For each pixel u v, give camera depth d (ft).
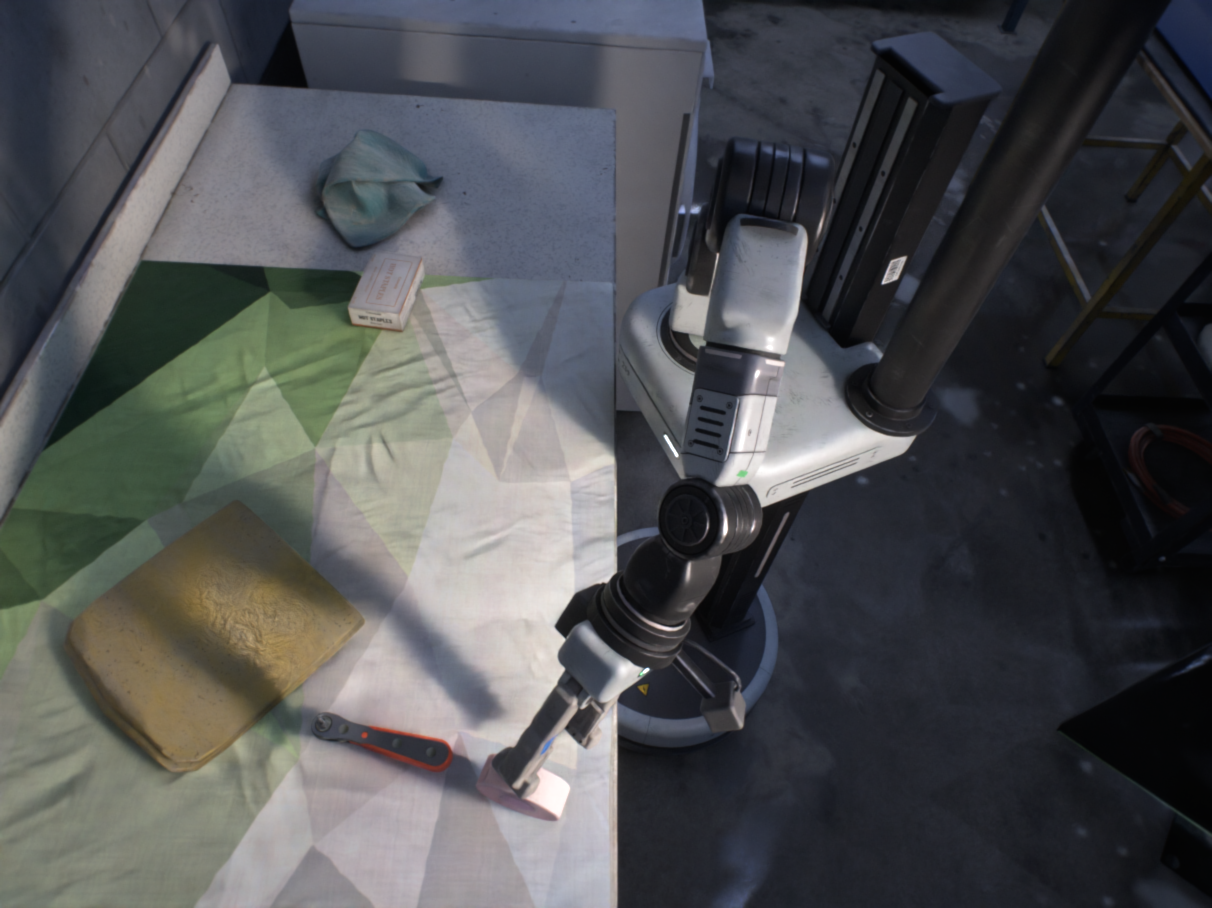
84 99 2.846
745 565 4.066
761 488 2.382
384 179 3.308
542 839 2.011
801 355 2.592
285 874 1.924
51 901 1.856
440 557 2.451
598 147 3.783
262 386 2.790
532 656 2.288
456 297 3.119
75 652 2.169
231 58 4.009
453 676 2.237
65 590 2.300
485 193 3.516
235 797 2.014
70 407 2.677
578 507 2.595
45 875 1.885
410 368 2.889
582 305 3.146
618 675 1.618
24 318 2.581
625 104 4.293
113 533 2.417
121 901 1.866
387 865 1.951
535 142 3.769
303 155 3.578
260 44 4.357
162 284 3.042
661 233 5.022
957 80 2.032
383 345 2.944
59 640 2.214
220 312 2.980
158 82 3.333
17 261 2.538
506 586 2.411
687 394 2.458
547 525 2.546
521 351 2.978
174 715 2.073
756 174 1.506
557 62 4.098
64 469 2.535
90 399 2.702
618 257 5.184
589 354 2.995
